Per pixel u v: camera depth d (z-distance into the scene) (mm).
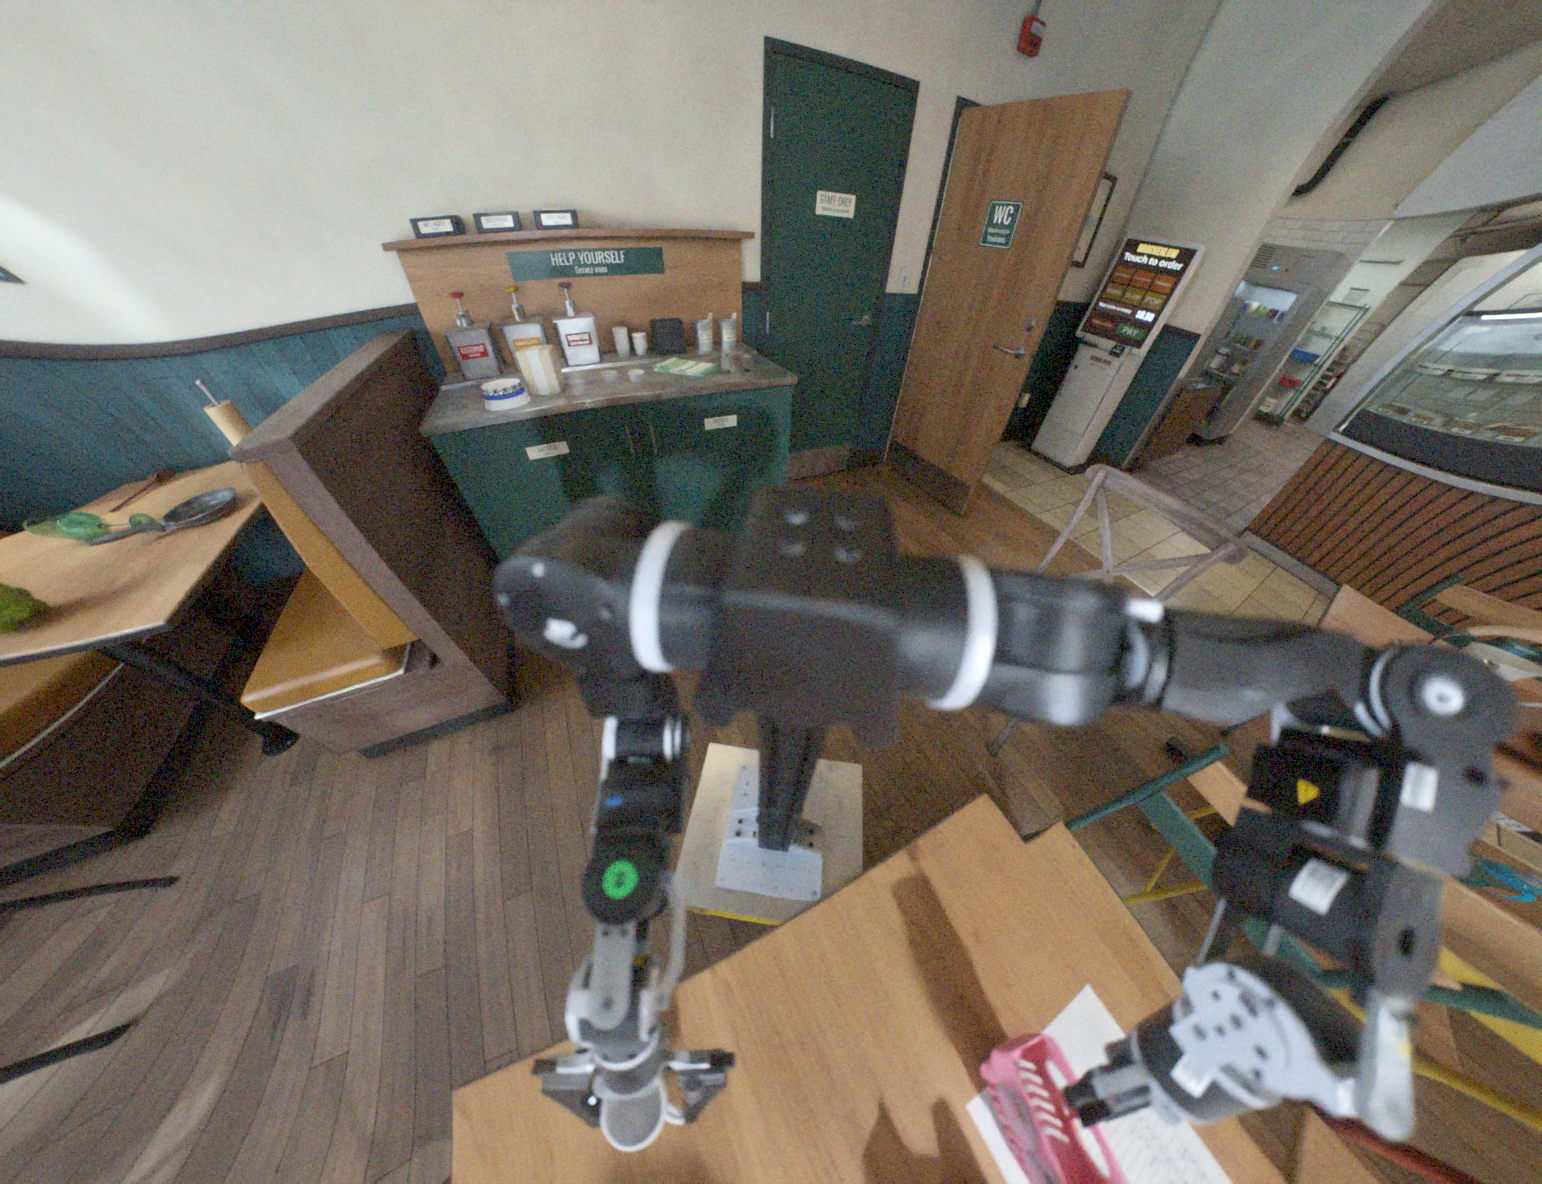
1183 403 2720
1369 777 160
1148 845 1140
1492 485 1479
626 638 232
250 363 1123
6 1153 624
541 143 1145
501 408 1201
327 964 812
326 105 865
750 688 234
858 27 1243
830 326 2086
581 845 1100
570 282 1402
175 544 883
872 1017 385
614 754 379
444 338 1377
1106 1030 367
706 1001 391
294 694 921
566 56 1018
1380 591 1887
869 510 232
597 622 224
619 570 219
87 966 761
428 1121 650
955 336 2105
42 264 834
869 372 2392
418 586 964
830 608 176
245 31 763
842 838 756
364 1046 717
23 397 932
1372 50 1412
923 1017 385
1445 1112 713
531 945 915
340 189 983
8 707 786
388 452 976
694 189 1433
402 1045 731
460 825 1104
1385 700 161
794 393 2268
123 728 949
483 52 934
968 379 2130
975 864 501
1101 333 2627
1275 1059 154
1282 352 3300
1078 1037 364
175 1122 628
